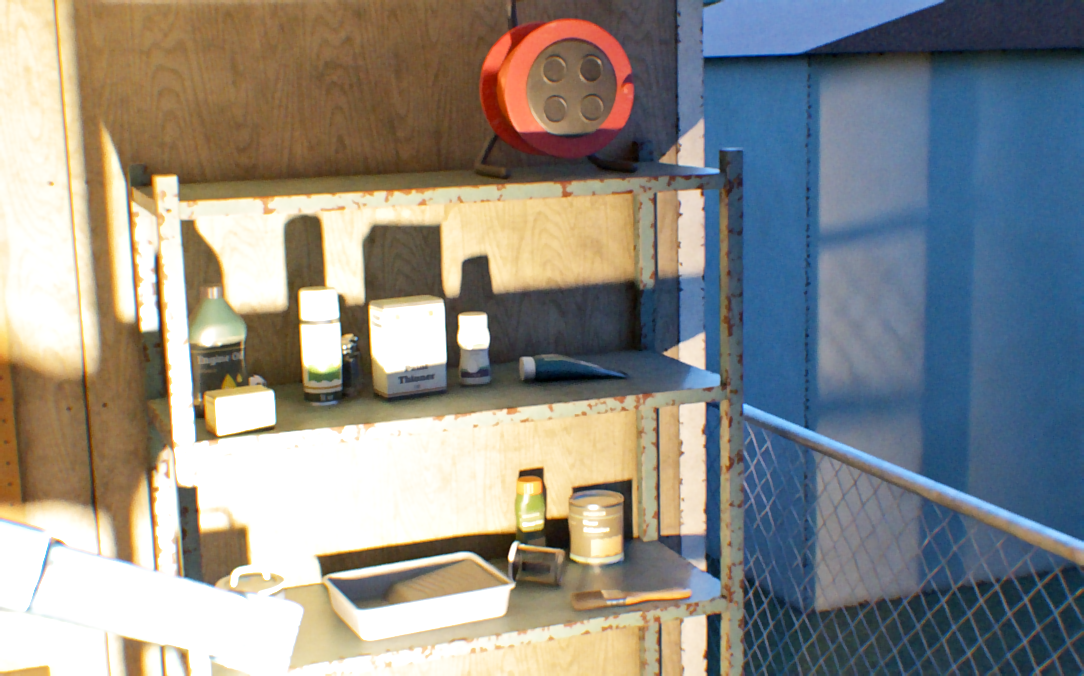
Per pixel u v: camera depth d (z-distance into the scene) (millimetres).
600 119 2633
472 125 2874
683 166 2816
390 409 2575
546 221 2960
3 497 2648
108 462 2730
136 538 2770
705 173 2626
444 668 3036
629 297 3051
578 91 2610
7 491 2649
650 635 3154
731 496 2742
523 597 2802
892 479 2733
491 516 3019
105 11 2604
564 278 2993
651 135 3011
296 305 2807
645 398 2650
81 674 2774
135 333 2710
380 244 2846
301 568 2894
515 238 2942
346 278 2833
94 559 1969
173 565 2767
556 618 2691
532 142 2604
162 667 2827
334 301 2605
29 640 2730
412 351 2645
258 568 2545
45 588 1921
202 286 2534
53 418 2683
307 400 2628
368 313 2860
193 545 2399
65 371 2677
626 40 2959
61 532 2720
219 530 2824
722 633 2810
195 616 2049
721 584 2796
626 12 2949
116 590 1983
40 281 2637
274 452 2838
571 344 3021
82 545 2737
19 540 1906
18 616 2717
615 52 2632
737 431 2724
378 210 2834
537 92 2584
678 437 3144
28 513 2694
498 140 2897
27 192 2606
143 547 2778
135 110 2648
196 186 2608
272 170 2751
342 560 2921
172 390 2347
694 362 3128
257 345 2793
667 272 3073
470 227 2905
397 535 2953
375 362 2664
